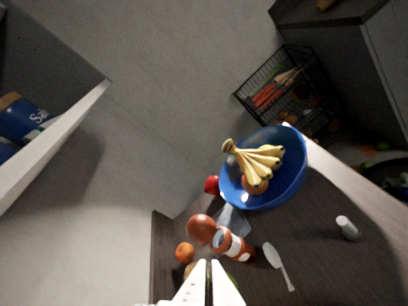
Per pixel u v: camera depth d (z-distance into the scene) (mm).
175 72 1331
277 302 421
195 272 144
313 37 1068
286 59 1378
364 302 339
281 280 439
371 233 379
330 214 444
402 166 1165
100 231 591
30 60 496
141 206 804
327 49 1051
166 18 1177
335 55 1037
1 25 454
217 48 1299
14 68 499
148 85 1344
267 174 474
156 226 752
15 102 413
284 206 533
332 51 1031
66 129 281
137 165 997
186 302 109
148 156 1150
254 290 466
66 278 449
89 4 1094
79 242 524
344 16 819
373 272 350
